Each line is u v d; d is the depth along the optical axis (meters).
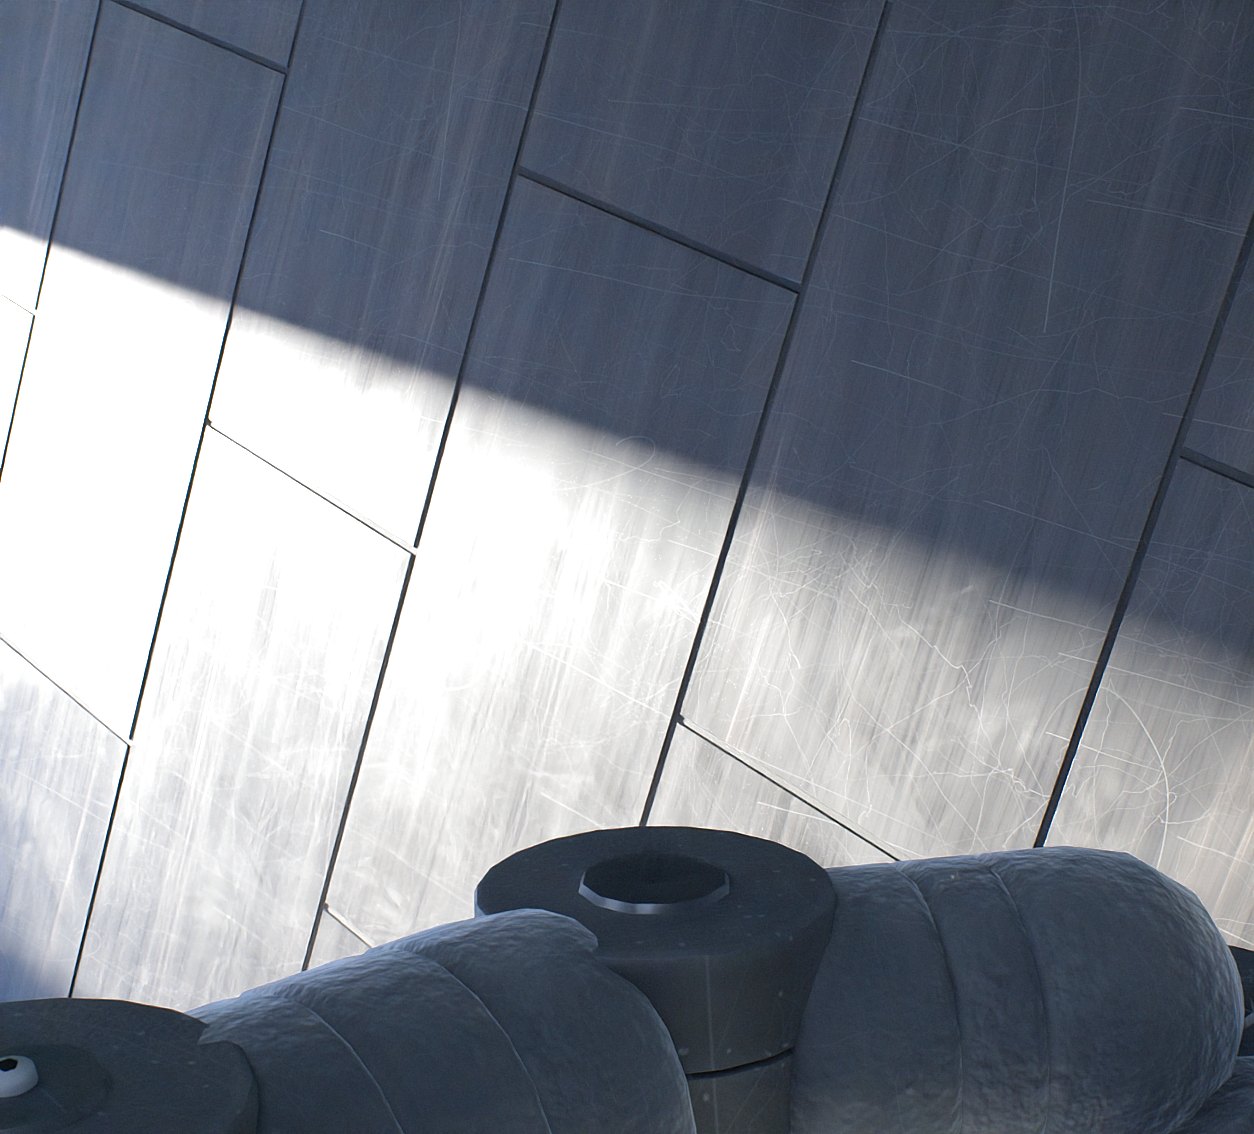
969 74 1.458
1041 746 1.413
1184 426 1.348
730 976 0.130
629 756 1.663
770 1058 0.133
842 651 1.525
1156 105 1.362
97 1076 0.113
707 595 1.611
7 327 2.278
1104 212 1.387
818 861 1.537
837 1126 0.133
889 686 1.497
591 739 1.691
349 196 1.899
